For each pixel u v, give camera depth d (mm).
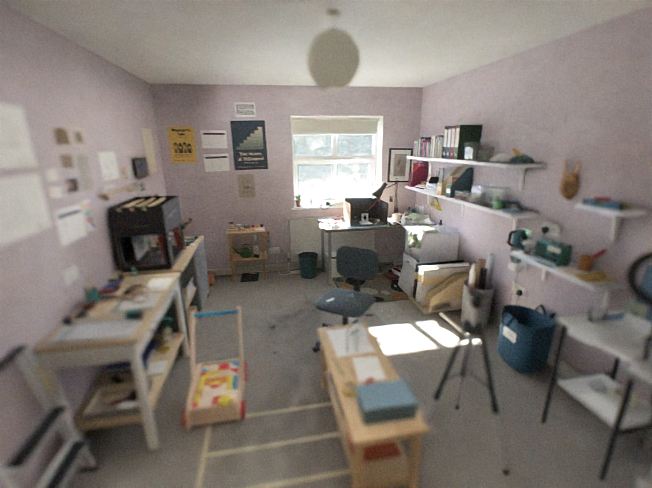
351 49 1799
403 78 3746
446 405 2231
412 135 4508
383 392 1594
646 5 1803
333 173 4714
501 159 2780
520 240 2719
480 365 2626
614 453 1865
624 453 1864
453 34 2250
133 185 2970
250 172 4266
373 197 4348
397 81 3921
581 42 2202
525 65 2675
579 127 2257
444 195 3630
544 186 2571
